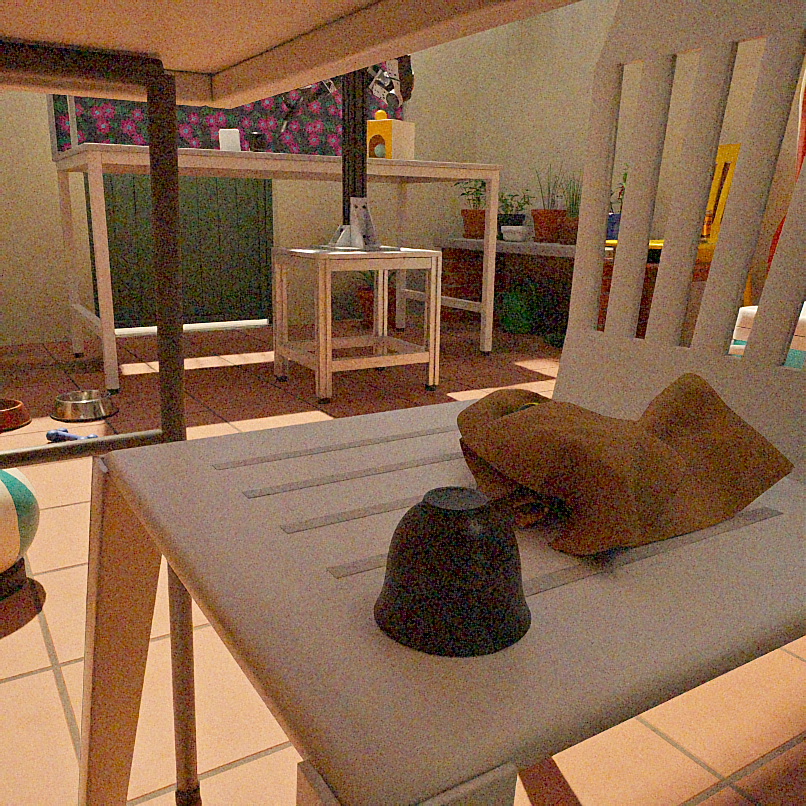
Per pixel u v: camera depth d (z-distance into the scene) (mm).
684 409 468
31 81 567
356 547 400
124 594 601
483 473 432
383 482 495
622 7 685
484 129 4300
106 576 588
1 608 1161
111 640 608
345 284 4135
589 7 3546
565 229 3450
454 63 4193
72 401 2283
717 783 826
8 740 875
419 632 307
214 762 845
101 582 552
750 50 2897
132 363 2985
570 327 702
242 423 2176
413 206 4253
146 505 455
